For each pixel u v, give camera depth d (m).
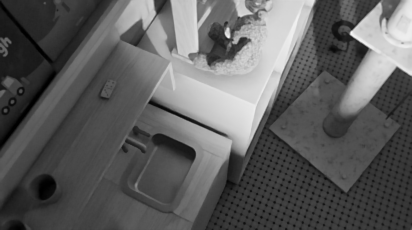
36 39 0.667
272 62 1.094
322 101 1.887
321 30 2.094
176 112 1.336
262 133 1.831
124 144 1.196
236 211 1.671
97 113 0.915
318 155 1.764
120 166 1.228
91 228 1.144
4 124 0.636
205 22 1.142
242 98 1.044
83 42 0.709
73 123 0.904
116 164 1.231
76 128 0.899
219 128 1.280
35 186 0.803
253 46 0.905
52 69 0.694
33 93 0.671
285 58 1.424
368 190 1.701
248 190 1.711
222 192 1.709
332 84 1.928
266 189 1.711
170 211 1.160
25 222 0.805
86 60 0.731
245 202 1.687
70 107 0.915
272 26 1.150
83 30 0.749
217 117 1.214
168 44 1.128
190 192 1.187
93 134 0.891
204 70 1.086
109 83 0.942
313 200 1.686
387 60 1.242
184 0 0.878
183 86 1.140
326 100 1.889
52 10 0.680
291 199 1.690
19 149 0.646
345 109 1.578
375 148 1.774
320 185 1.715
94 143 0.881
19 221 0.765
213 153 1.242
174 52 1.096
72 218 0.807
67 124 0.903
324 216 1.655
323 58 2.013
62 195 0.829
